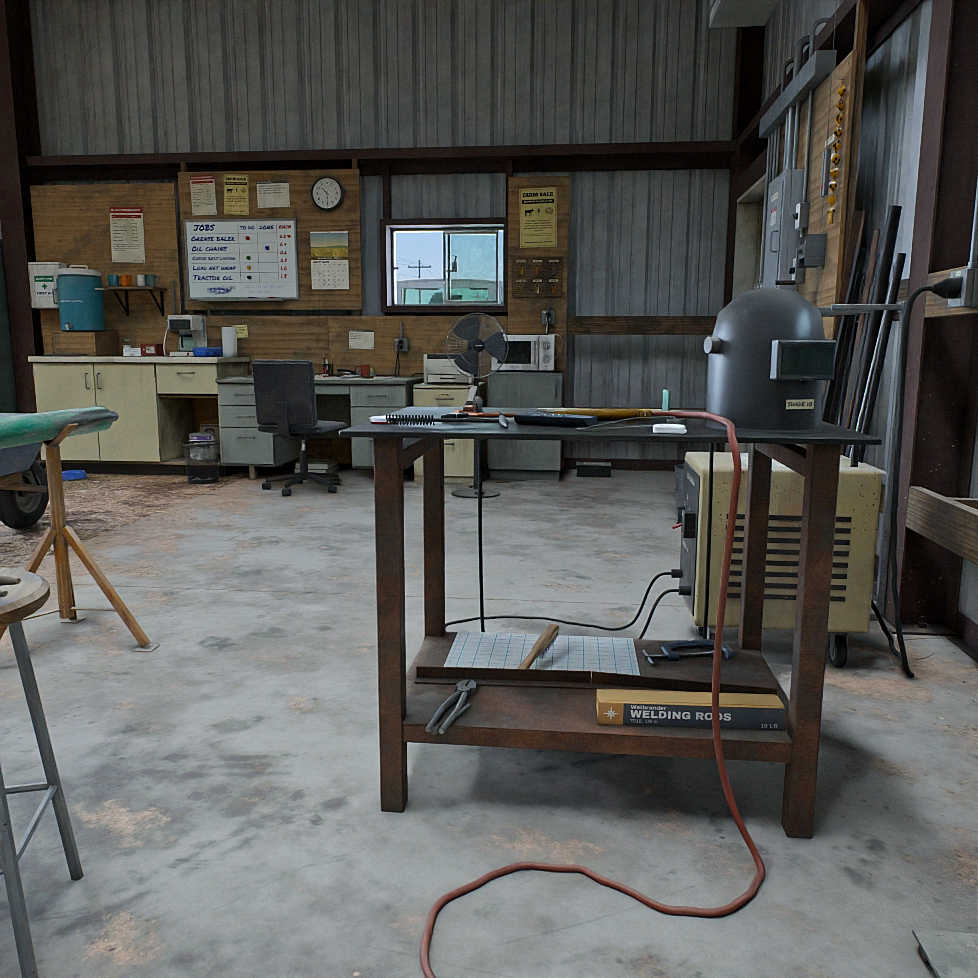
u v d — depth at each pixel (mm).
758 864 1533
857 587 2440
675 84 6115
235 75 6444
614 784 1846
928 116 2662
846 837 1649
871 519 2403
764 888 1492
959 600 2802
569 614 3021
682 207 6250
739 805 1763
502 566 3680
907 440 2776
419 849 1604
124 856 1579
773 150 4609
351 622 2925
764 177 5013
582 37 6130
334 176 6281
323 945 1346
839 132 3473
